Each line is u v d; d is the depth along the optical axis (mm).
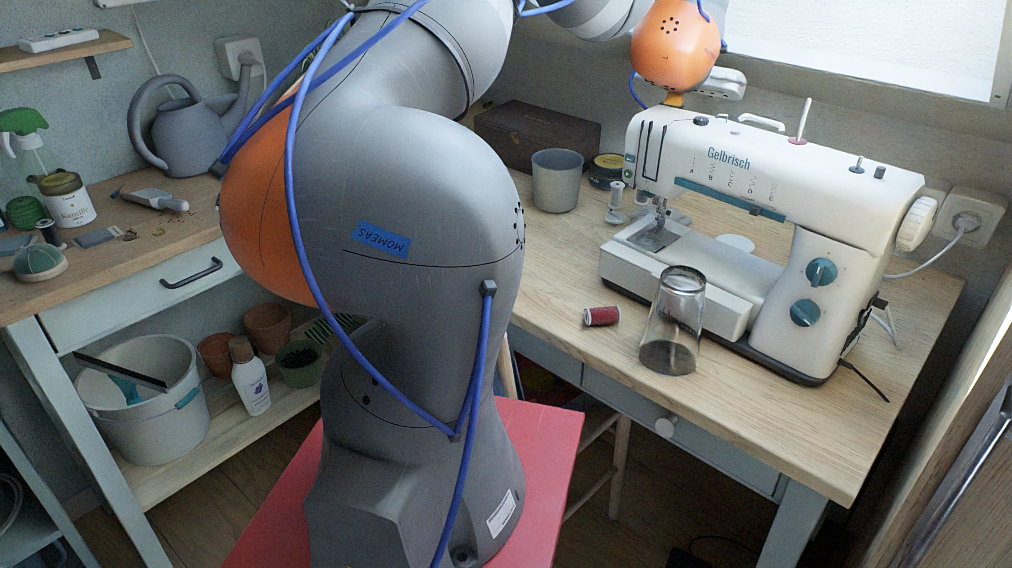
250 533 682
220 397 1557
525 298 1066
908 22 919
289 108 487
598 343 972
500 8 579
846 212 782
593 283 1101
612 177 1365
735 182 873
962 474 600
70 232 1145
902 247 782
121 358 1426
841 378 909
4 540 1121
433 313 477
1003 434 558
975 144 1037
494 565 652
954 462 623
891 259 1163
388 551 559
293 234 433
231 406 1544
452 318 483
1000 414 554
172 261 1158
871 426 836
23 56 1070
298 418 1844
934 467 639
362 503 537
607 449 1751
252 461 1718
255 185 460
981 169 1046
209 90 1416
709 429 858
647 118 954
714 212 1307
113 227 1149
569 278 1114
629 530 1547
